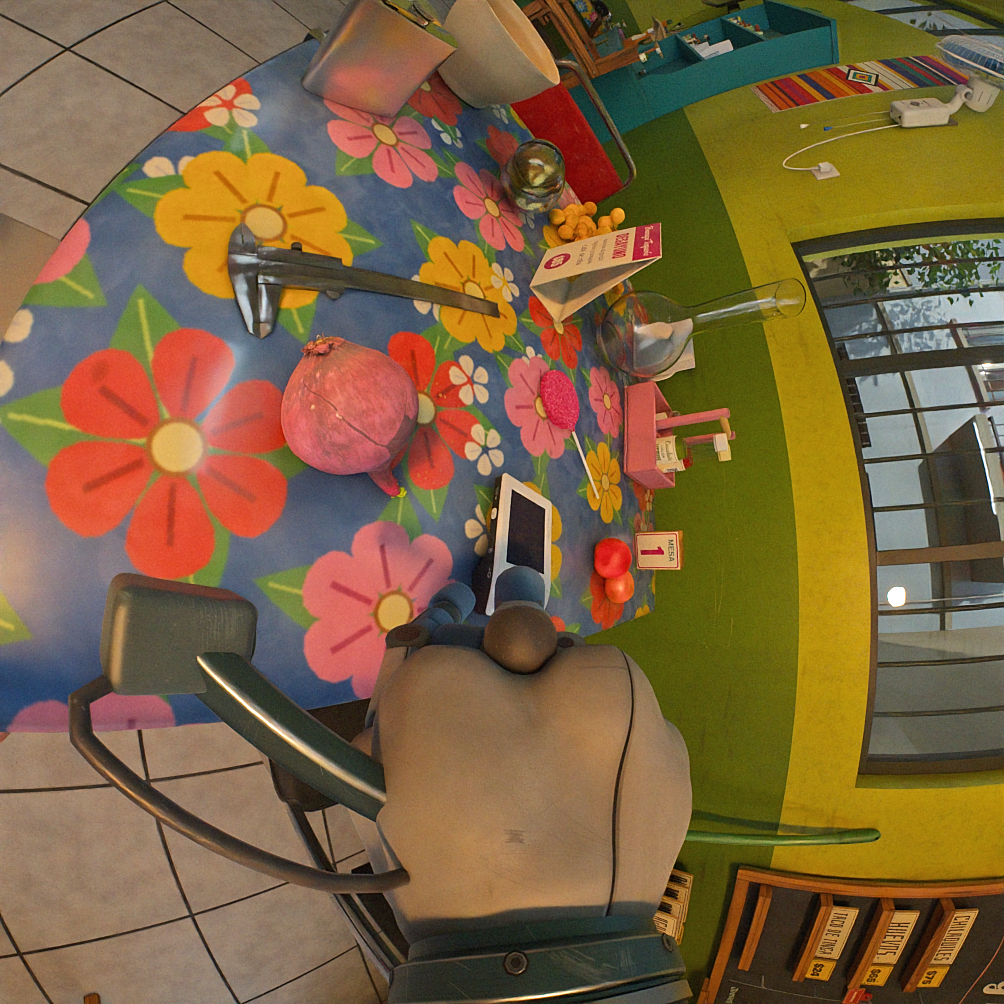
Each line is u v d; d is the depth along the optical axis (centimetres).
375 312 18.6
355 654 16.4
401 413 14.0
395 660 11.2
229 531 11.2
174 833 21.8
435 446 23.3
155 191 5.2
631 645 75.4
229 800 34.9
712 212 86.3
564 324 41.5
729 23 82.0
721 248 82.3
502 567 24.7
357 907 15.6
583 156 57.6
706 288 82.7
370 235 17.4
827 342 63.3
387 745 5.0
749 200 79.7
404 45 9.8
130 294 5.9
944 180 45.2
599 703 6.6
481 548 26.7
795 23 63.8
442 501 23.6
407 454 21.1
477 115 25.5
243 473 11.9
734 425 72.6
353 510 17.4
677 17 146.4
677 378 82.7
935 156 45.7
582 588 40.6
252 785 40.7
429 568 22.0
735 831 52.0
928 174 47.8
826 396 62.2
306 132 11.1
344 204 15.2
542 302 36.9
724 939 40.5
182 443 9.2
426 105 19.2
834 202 64.5
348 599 16.6
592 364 48.1
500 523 26.0
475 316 27.2
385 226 18.3
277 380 13.4
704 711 63.3
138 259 5.7
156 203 5.5
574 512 40.4
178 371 8.7
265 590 12.5
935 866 27.3
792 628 58.1
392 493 19.0
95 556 5.5
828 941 28.7
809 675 54.3
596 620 43.2
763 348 71.5
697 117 100.3
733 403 73.6
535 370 35.2
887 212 56.0
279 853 38.6
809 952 29.1
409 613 20.2
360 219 16.5
